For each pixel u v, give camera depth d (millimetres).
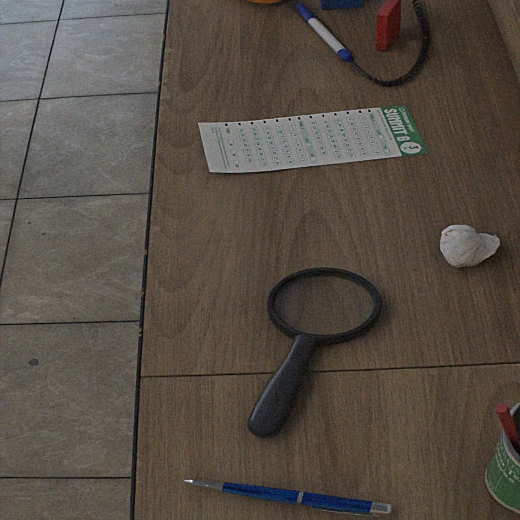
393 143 959
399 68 1040
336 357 796
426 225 887
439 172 931
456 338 802
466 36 1076
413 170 934
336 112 993
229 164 944
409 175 930
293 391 760
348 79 1030
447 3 1122
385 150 953
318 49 1068
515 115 982
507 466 646
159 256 877
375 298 818
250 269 862
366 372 785
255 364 795
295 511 705
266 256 871
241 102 1012
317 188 924
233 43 1082
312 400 770
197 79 1042
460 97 1004
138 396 779
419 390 771
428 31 1076
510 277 842
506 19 1039
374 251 869
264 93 1020
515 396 762
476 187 916
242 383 784
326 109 999
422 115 987
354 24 1098
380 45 1054
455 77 1026
